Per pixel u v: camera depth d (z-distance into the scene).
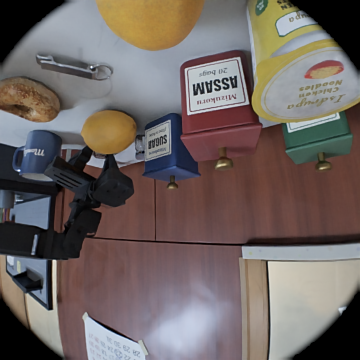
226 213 0.425
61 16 0.140
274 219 0.367
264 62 0.092
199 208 0.466
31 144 0.336
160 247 0.514
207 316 0.407
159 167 0.310
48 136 0.352
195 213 0.470
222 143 0.201
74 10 0.138
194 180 0.487
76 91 0.251
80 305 0.687
